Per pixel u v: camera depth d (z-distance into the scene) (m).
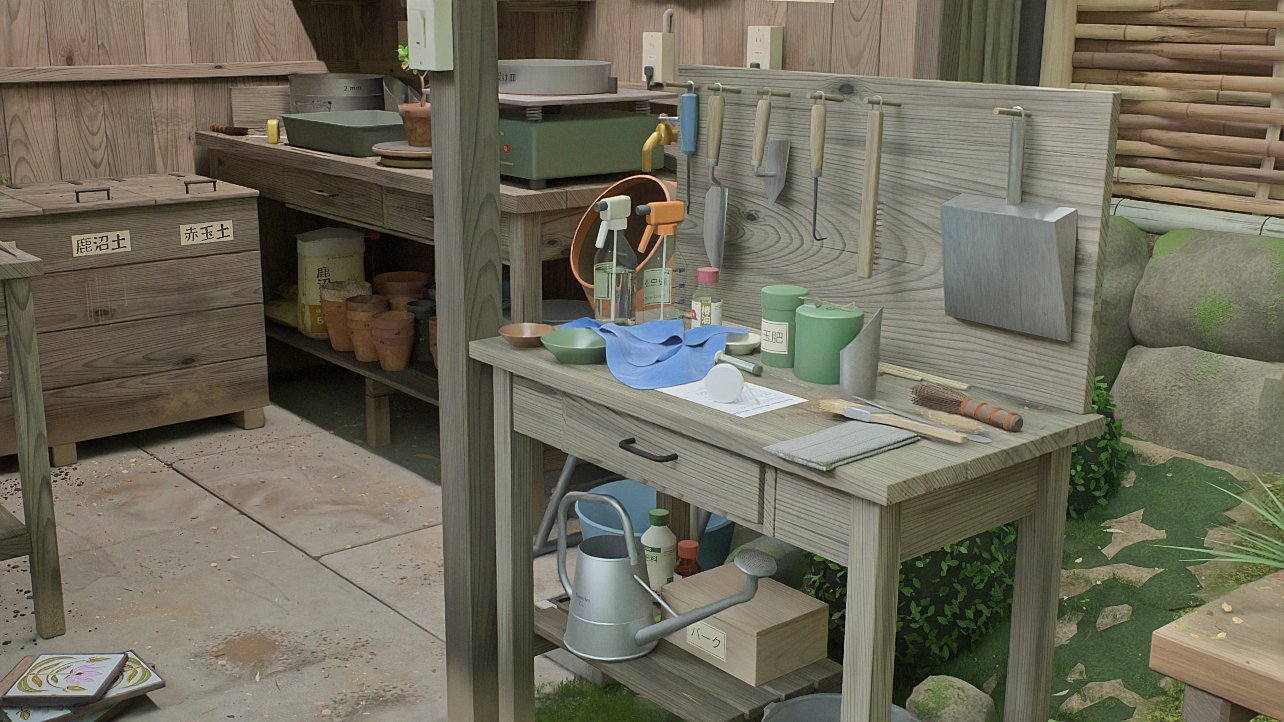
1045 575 1.918
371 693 2.618
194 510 3.523
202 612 2.951
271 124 4.060
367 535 3.370
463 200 2.183
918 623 2.498
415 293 4.245
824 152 2.157
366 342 4.041
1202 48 2.781
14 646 2.796
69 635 2.844
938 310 2.037
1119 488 2.712
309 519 3.468
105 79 4.197
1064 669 2.449
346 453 3.960
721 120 2.248
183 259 3.934
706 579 2.313
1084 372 1.867
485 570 2.356
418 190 3.435
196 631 2.864
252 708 2.562
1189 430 2.710
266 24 4.512
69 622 2.902
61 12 4.111
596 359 2.114
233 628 2.878
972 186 1.958
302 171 3.956
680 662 2.225
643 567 2.234
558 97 3.215
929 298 2.046
